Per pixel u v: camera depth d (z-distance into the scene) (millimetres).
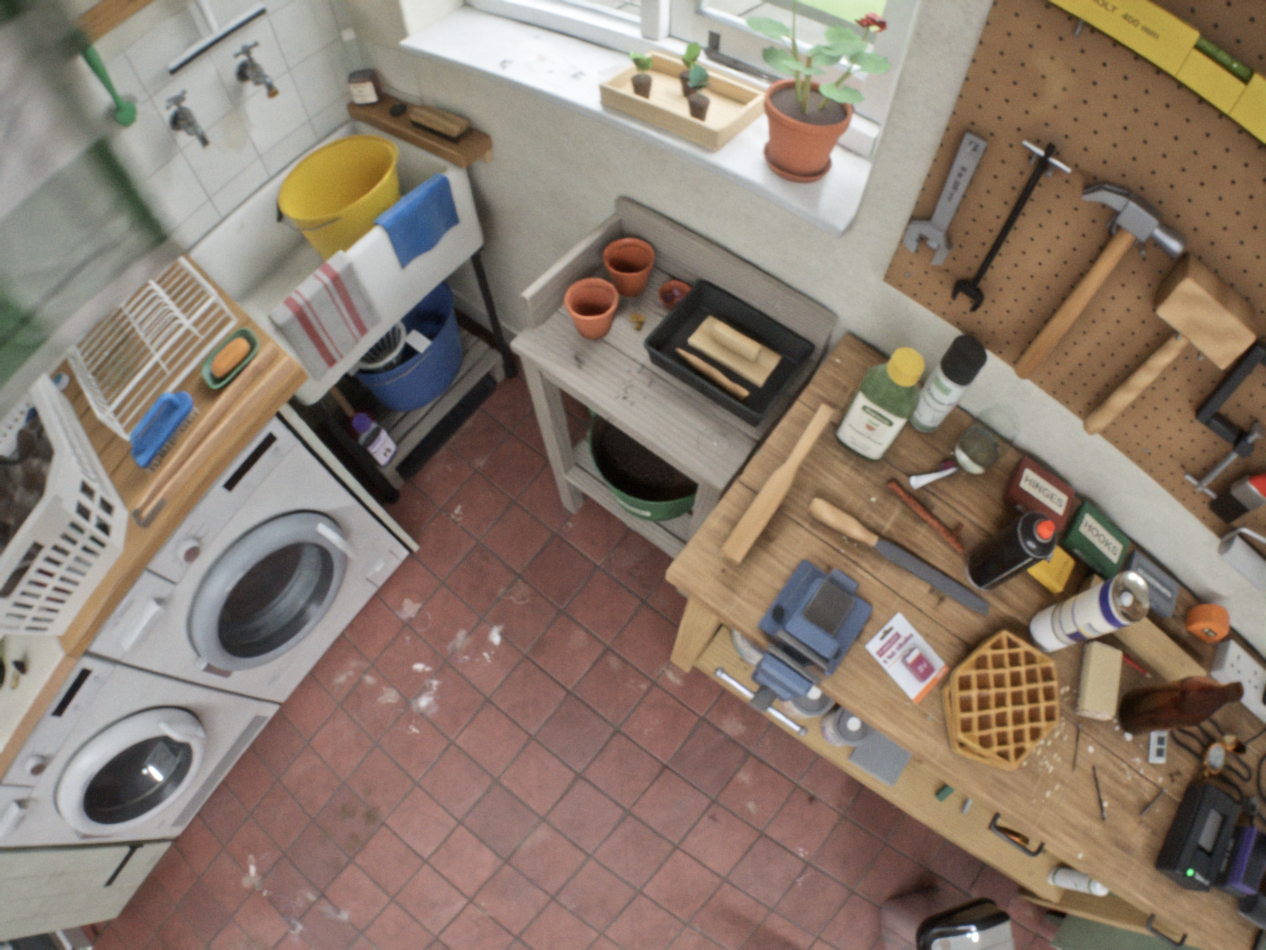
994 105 555
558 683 1663
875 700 788
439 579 1779
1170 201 479
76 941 1160
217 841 1422
